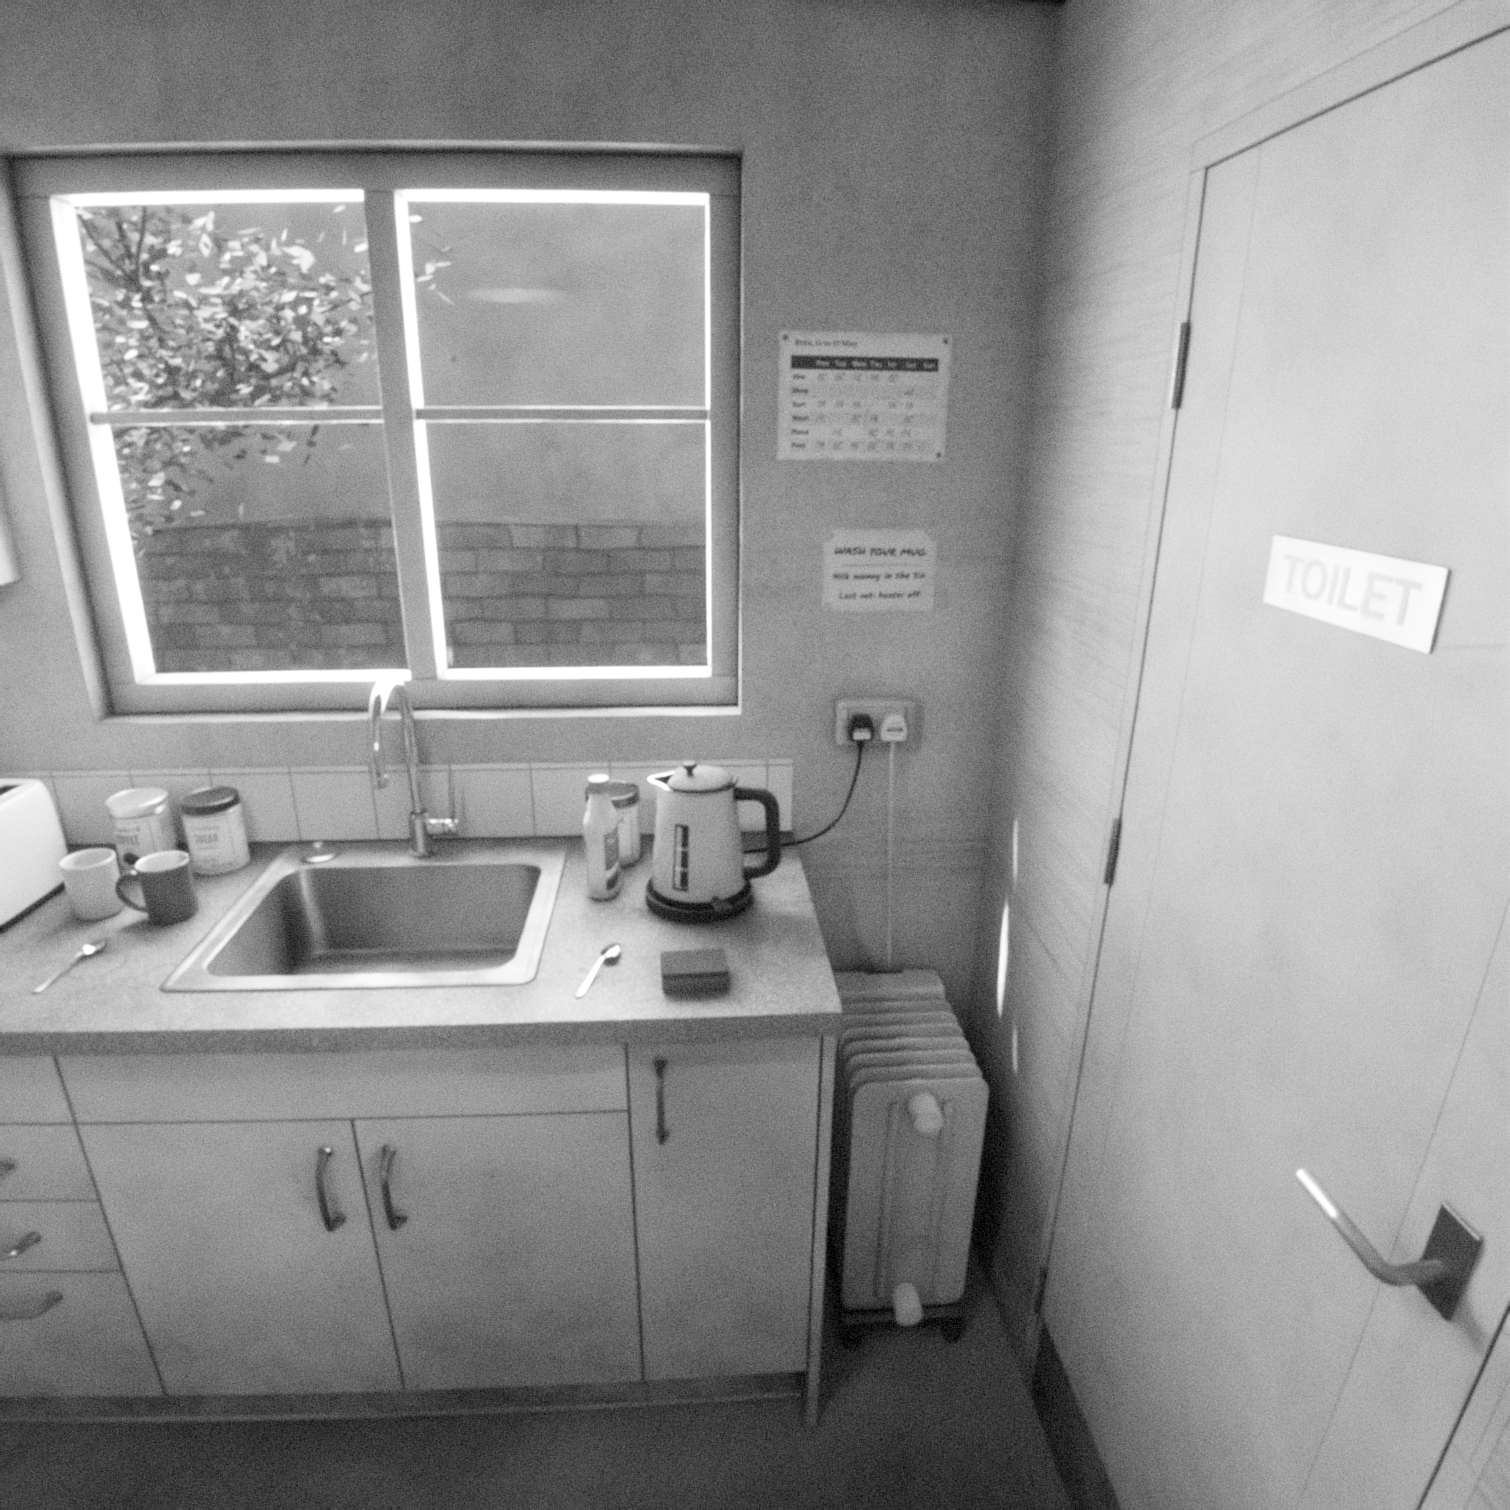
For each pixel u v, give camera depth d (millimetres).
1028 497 1646
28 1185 1338
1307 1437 902
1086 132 1359
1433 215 727
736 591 1776
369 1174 1373
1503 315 666
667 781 1564
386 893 1719
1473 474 702
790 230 1518
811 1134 1409
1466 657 715
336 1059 1303
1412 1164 773
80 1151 1324
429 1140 1360
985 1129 1940
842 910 1945
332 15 1365
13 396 1504
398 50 1389
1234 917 1043
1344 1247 857
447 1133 1359
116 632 1709
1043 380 1562
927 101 1469
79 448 1599
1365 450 820
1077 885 1469
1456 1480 711
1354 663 844
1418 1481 752
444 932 1748
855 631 1752
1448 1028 736
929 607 1744
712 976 1329
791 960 1416
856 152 1486
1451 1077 733
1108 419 1326
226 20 1355
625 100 1437
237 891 1599
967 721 1828
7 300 1455
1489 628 693
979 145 1496
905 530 1696
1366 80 788
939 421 1636
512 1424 1630
